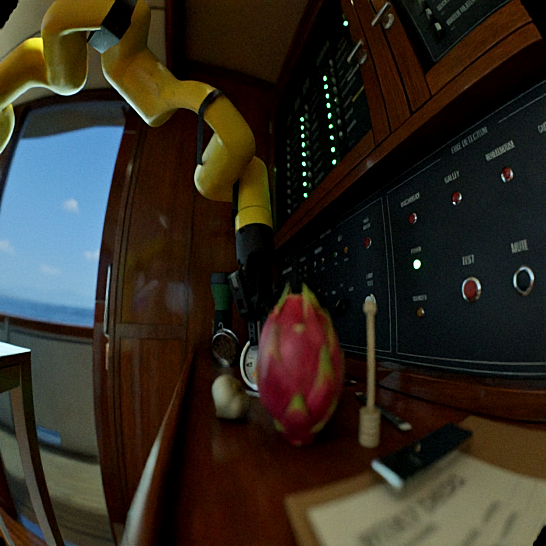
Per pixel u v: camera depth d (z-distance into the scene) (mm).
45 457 867
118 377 636
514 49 64
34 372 1051
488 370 161
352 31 332
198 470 133
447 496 78
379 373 316
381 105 282
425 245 260
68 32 133
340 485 114
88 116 1043
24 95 465
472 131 176
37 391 1041
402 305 297
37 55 134
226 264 828
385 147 279
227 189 362
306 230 580
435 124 206
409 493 91
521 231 128
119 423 614
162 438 132
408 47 212
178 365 722
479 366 173
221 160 305
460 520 58
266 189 381
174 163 793
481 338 175
